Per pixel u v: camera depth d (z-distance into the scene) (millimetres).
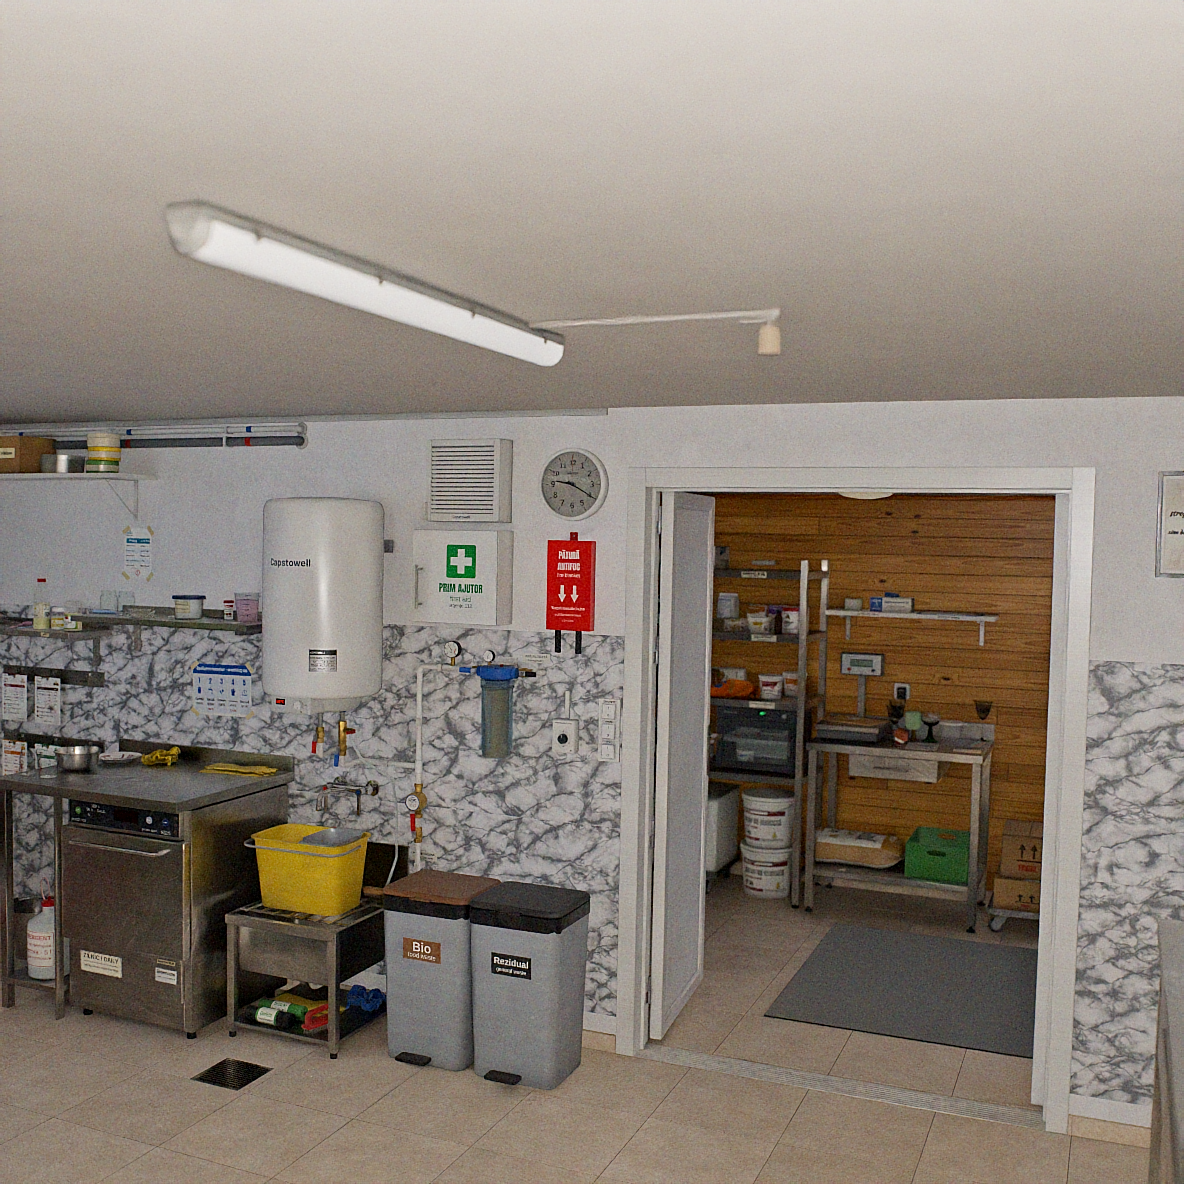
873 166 1536
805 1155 3786
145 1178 3557
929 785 6612
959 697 6540
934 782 6056
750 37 1147
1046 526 6346
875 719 6492
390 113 1377
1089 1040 3898
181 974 4510
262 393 4200
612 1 1076
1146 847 3819
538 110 1360
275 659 4505
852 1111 4089
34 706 5584
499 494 4530
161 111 1377
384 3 1087
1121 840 3846
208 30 1150
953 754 6000
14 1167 3590
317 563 4447
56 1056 4374
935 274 2144
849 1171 3690
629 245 1984
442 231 1915
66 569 5486
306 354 3264
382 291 2171
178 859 4465
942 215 1757
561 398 4195
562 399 4225
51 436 5450
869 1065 4458
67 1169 3591
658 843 4597
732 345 2982
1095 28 1102
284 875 4573
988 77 1229
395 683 4843
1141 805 3821
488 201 1738
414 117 1389
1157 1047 3191
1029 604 6390
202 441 5113
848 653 6598
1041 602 6367
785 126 1395
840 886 6811
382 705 4869
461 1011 4330
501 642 4660
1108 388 3607
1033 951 5725
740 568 6965
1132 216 1731
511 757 4658
